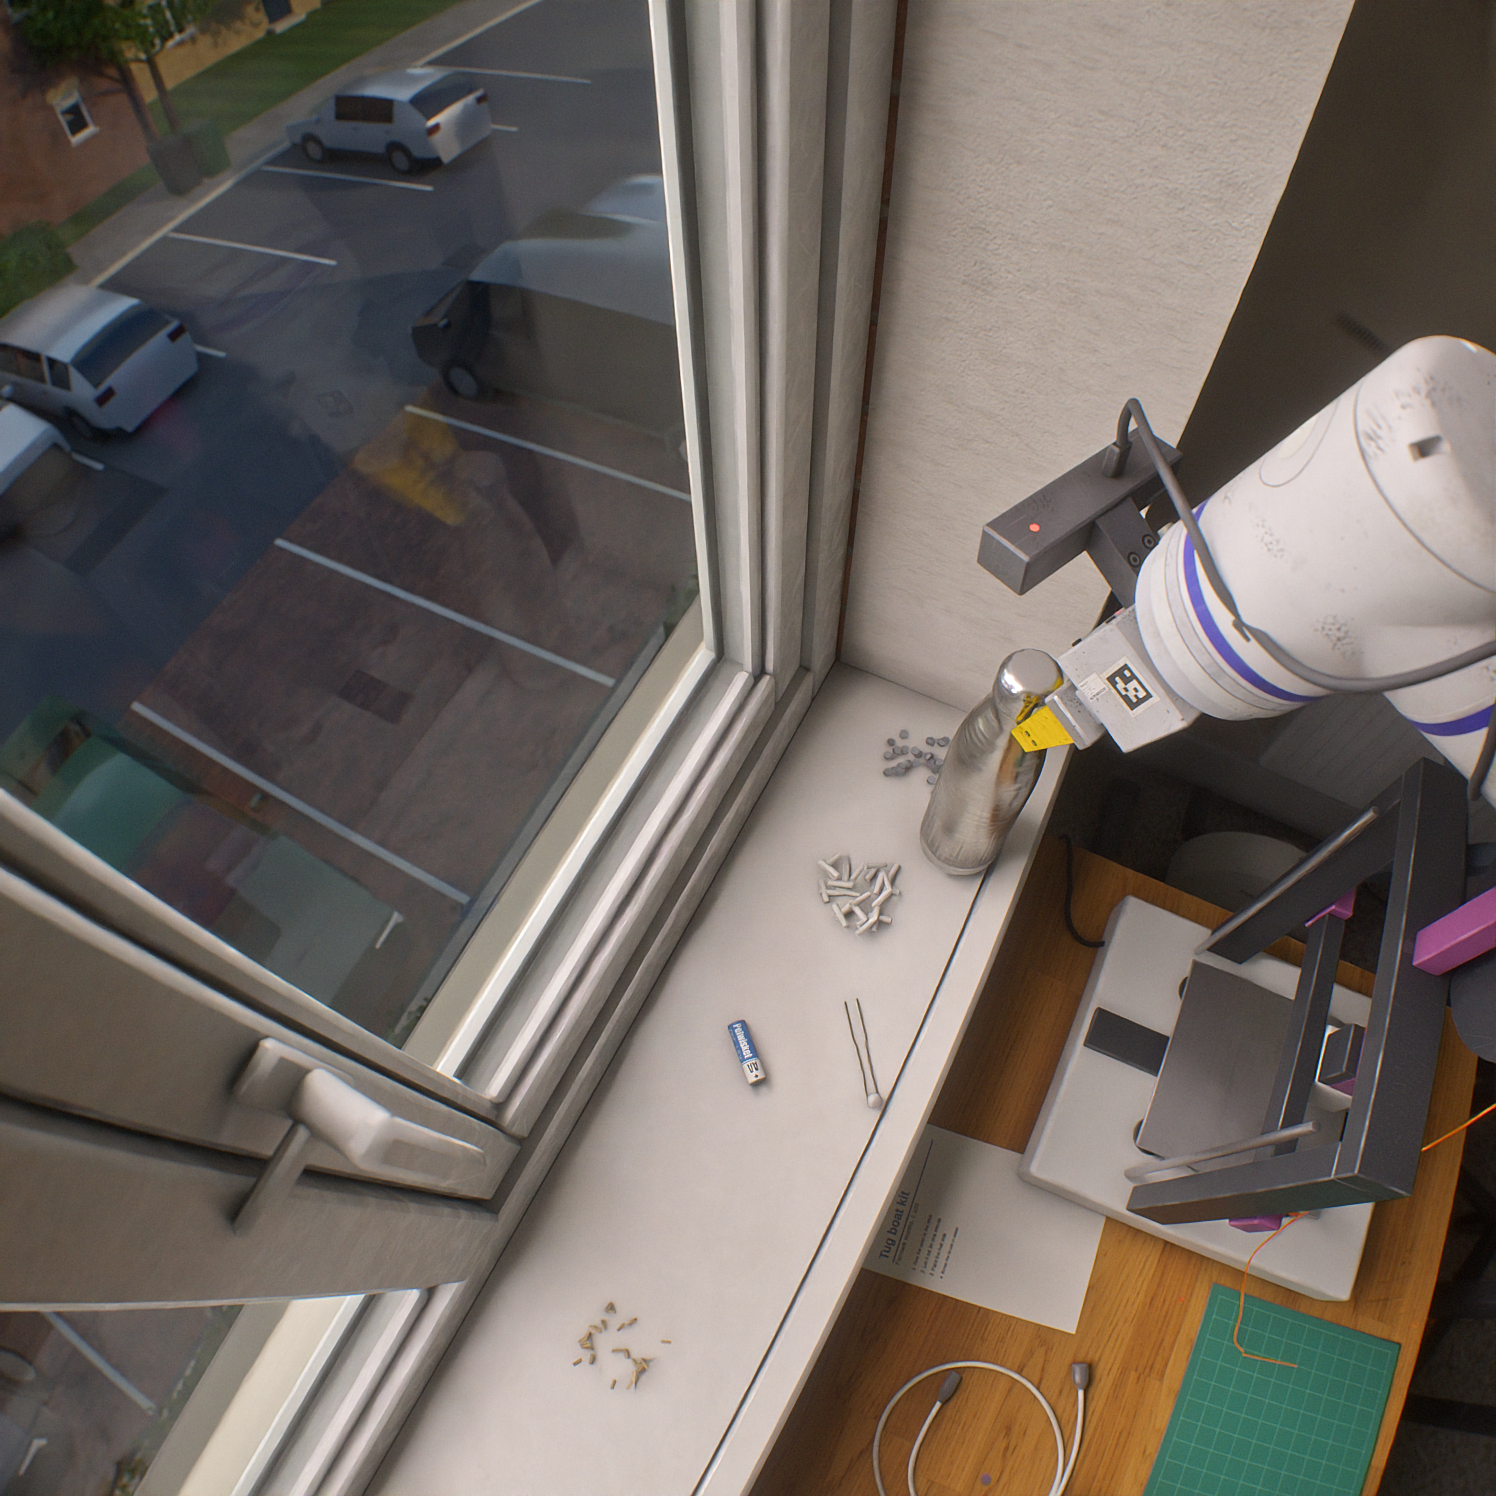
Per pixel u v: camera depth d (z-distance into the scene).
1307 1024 0.658
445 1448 0.554
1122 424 0.403
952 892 0.761
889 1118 0.672
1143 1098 0.789
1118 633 0.419
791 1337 0.594
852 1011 0.714
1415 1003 0.469
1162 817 1.846
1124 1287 0.758
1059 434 0.556
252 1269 0.304
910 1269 0.776
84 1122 0.224
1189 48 0.337
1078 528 0.411
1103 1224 0.787
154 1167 0.237
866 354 0.571
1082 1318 0.746
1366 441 0.255
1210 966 0.816
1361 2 0.702
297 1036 0.312
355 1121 0.292
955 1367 0.731
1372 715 1.368
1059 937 0.932
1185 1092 0.759
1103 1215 0.791
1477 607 0.250
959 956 0.734
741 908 0.759
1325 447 0.275
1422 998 0.470
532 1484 0.543
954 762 0.639
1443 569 0.245
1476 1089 1.204
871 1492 0.679
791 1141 0.665
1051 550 0.407
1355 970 0.897
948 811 0.680
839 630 0.841
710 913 0.757
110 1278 0.227
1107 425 0.532
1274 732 1.576
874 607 0.790
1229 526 0.327
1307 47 0.310
